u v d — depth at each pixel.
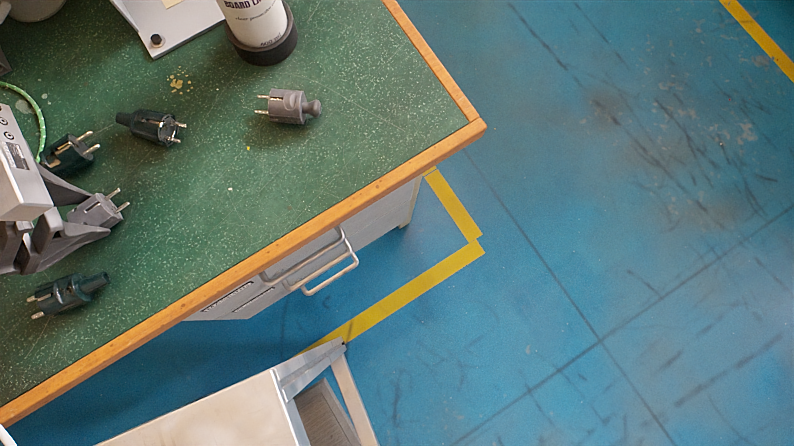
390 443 1.166
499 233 1.284
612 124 1.356
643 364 1.208
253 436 0.448
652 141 1.344
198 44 0.539
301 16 0.547
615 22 1.430
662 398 1.190
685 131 1.351
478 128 0.517
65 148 0.472
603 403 1.187
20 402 0.453
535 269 1.262
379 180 0.504
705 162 1.331
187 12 0.542
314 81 0.529
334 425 1.171
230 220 0.493
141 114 0.485
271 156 0.509
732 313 1.237
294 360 0.576
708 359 1.211
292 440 0.448
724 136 1.348
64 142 0.473
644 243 1.279
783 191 1.312
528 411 1.183
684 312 1.238
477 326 1.229
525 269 1.262
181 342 1.219
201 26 0.538
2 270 0.392
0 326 0.469
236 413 0.453
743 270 1.263
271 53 0.512
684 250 1.275
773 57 1.404
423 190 1.311
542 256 1.270
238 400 0.456
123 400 1.187
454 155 1.334
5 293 0.476
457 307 1.240
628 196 1.308
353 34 0.542
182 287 0.478
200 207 0.496
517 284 1.253
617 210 1.299
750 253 1.273
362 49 0.538
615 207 1.301
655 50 1.409
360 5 0.551
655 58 1.403
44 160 0.473
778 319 1.234
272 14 0.472
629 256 1.271
